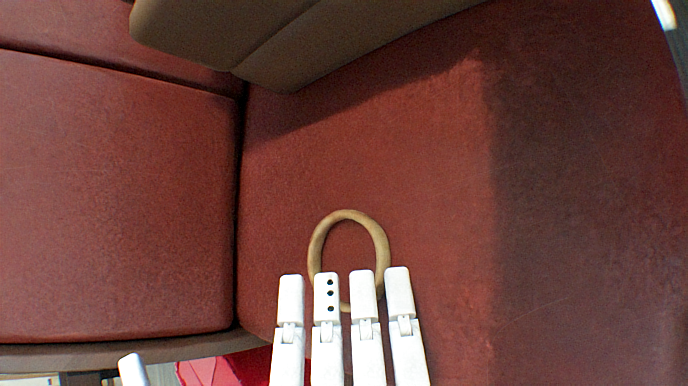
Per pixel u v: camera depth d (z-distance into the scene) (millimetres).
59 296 207
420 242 201
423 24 197
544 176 152
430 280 194
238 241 355
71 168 223
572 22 139
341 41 214
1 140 176
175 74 300
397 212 215
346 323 236
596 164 132
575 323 132
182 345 272
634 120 118
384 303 215
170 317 278
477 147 180
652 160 112
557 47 146
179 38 189
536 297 148
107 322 235
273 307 300
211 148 324
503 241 165
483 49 179
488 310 166
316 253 254
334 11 182
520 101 162
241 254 348
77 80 225
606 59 127
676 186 104
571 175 141
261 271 318
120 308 245
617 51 122
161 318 272
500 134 170
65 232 217
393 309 154
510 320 156
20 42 184
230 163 342
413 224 206
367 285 164
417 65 213
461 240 182
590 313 127
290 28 199
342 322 239
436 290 190
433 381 184
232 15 176
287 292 164
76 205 225
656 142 111
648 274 109
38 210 200
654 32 110
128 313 250
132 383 125
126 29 256
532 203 155
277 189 311
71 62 221
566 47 143
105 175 246
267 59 231
